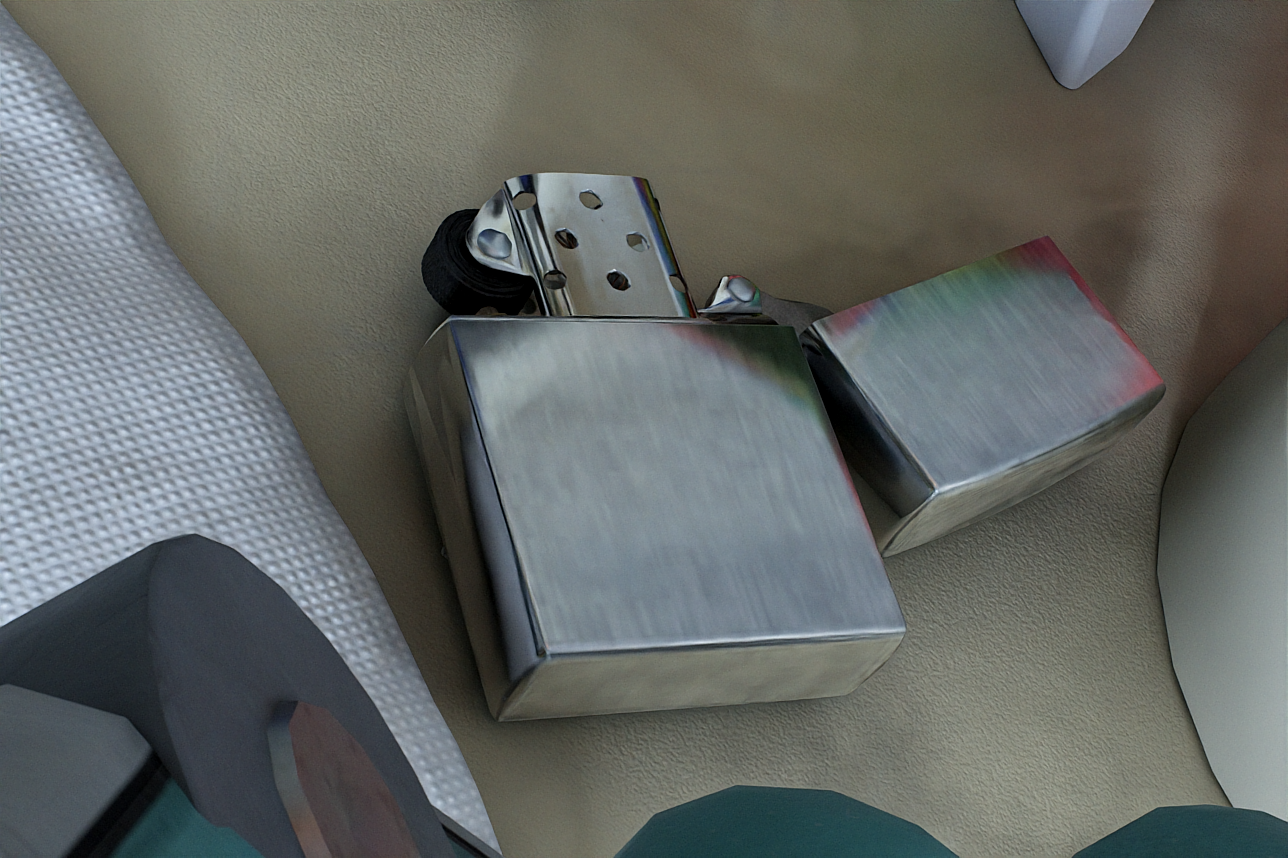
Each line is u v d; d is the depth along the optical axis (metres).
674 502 0.208
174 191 0.225
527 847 0.200
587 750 0.208
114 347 0.206
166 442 0.203
